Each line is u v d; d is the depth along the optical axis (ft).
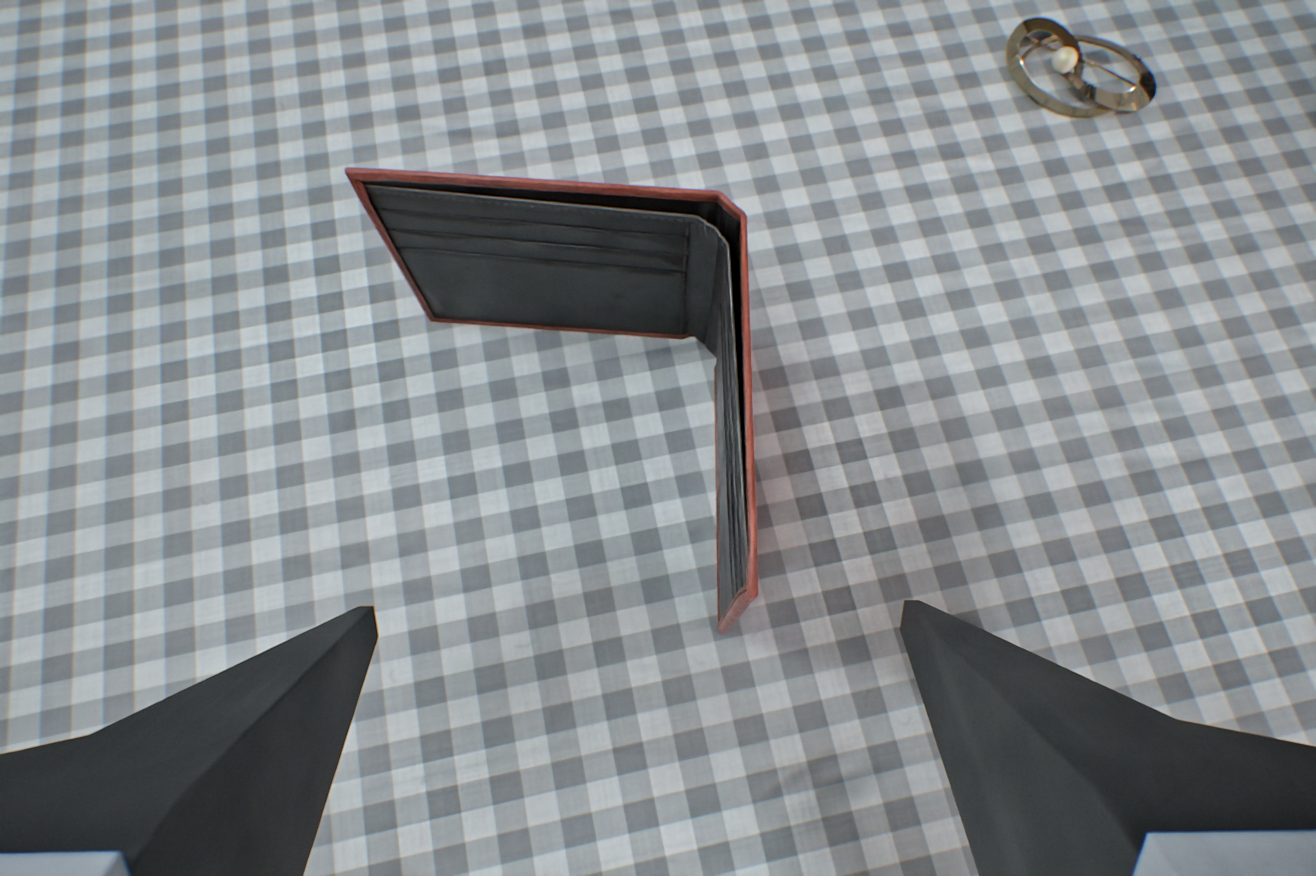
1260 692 0.654
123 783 0.250
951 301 0.773
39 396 0.739
